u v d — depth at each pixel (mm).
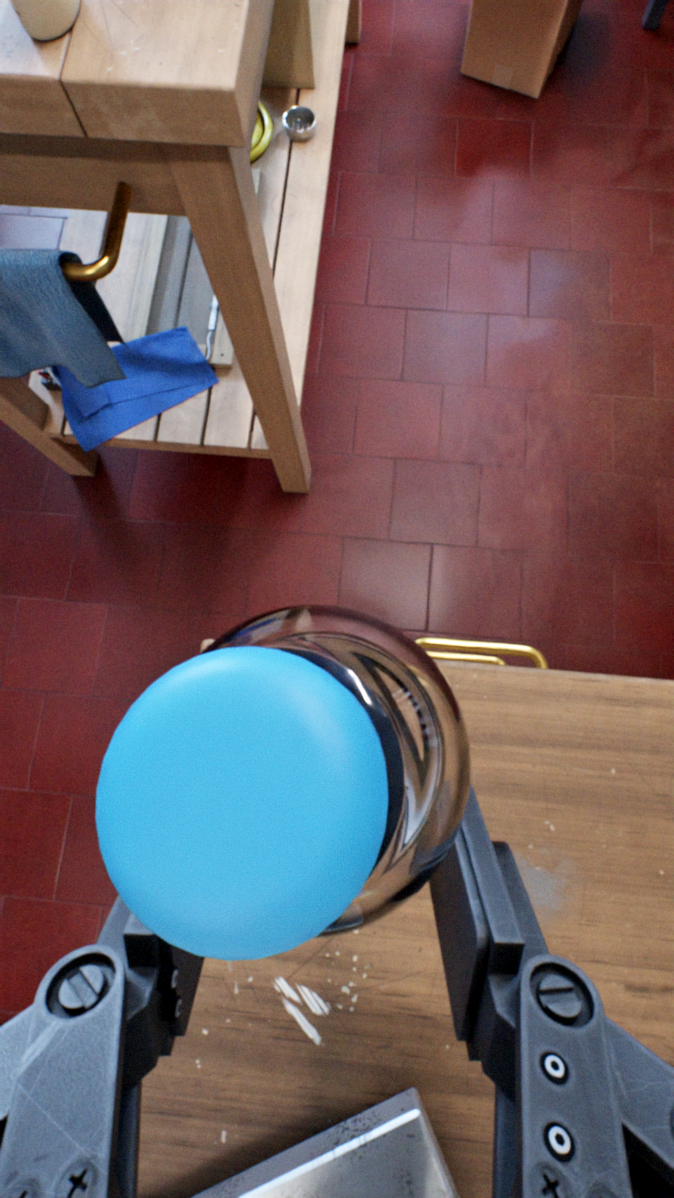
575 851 255
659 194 1310
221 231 519
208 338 1001
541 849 255
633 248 1280
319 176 1093
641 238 1286
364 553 1137
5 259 451
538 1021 74
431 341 1238
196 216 505
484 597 1114
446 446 1184
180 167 459
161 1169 231
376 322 1250
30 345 565
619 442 1180
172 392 997
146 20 364
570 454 1176
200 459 1187
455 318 1249
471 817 108
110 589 1130
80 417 984
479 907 90
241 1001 244
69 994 75
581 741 265
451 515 1152
